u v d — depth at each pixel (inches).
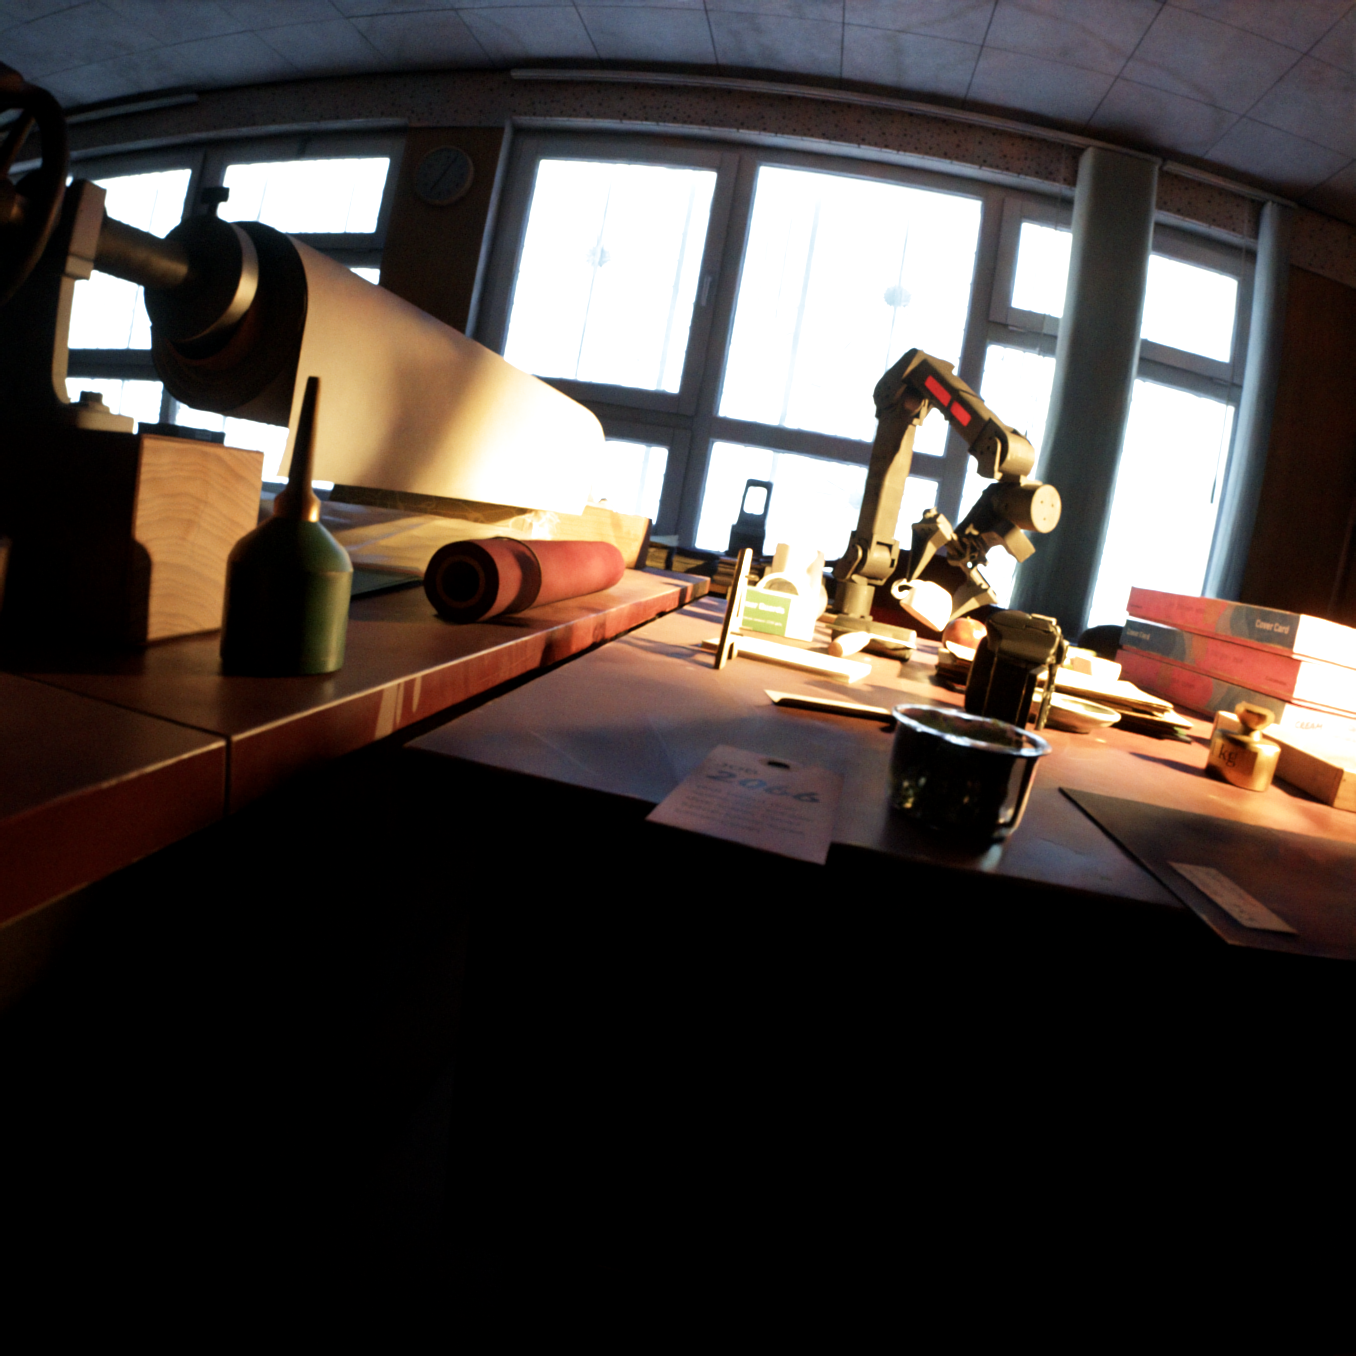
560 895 19.71
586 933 24.51
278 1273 30.41
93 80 124.93
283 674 14.03
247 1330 27.59
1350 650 35.14
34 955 7.99
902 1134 22.36
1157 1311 15.60
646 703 20.74
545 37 112.46
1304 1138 14.32
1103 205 107.36
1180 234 113.79
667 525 137.85
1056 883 12.56
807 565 45.50
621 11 102.59
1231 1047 18.50
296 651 14.00
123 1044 9.70
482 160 128.79
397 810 33.37
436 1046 46.33
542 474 44.59
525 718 17.33
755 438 133.55
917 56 100.42
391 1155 40.31
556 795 13.76
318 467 24.09
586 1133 20.84
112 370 154.17
